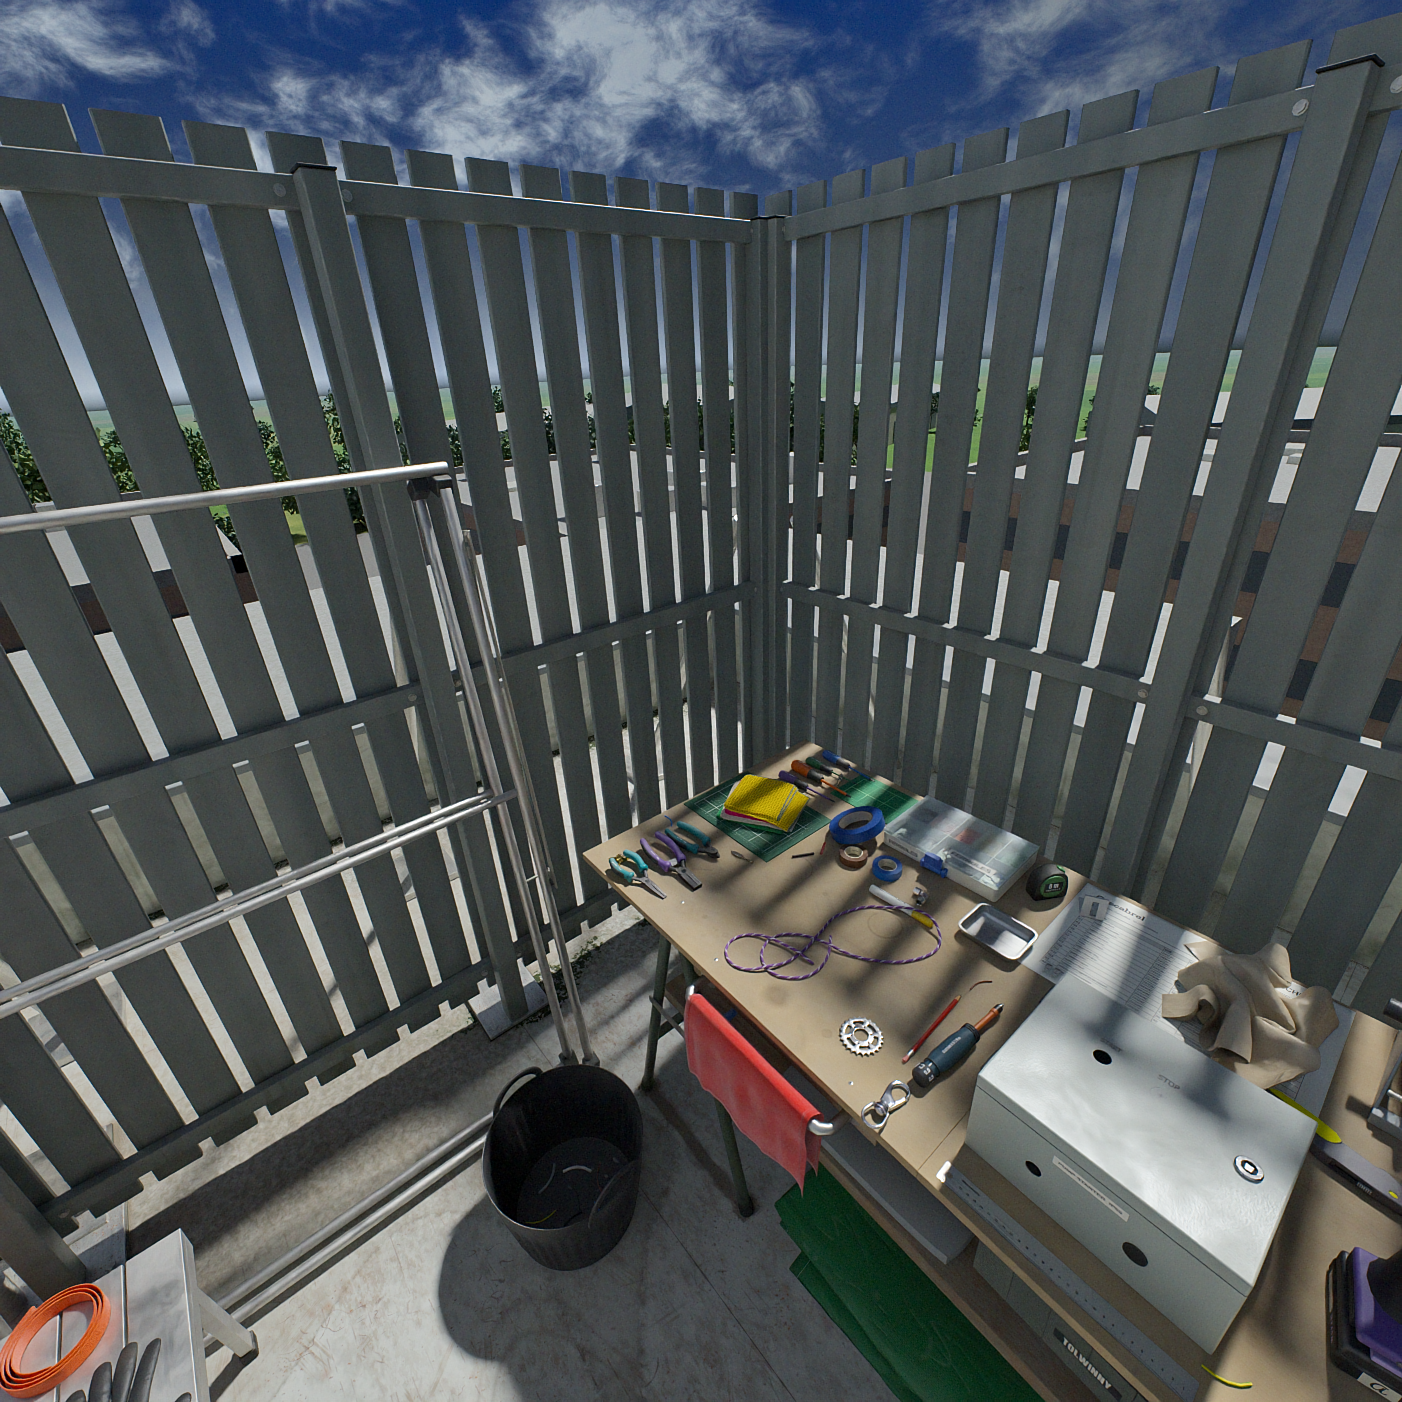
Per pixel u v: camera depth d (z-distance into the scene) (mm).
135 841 1374
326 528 1415
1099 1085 869
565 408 1661
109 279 1104
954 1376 1286
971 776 3074
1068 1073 885
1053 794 1731
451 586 1620
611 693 2029
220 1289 1510
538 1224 1587
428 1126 1815
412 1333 1424
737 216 1795
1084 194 1289
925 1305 1402
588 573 1849
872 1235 1528
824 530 2046
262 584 1373
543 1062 1966
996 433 1558
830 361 1843
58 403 1112
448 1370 1369
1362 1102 980
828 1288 1452
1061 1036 933
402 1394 1340
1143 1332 765
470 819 1751
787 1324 1409
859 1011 1154
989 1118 899
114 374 1143
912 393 1687
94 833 1326
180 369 1194
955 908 1355
